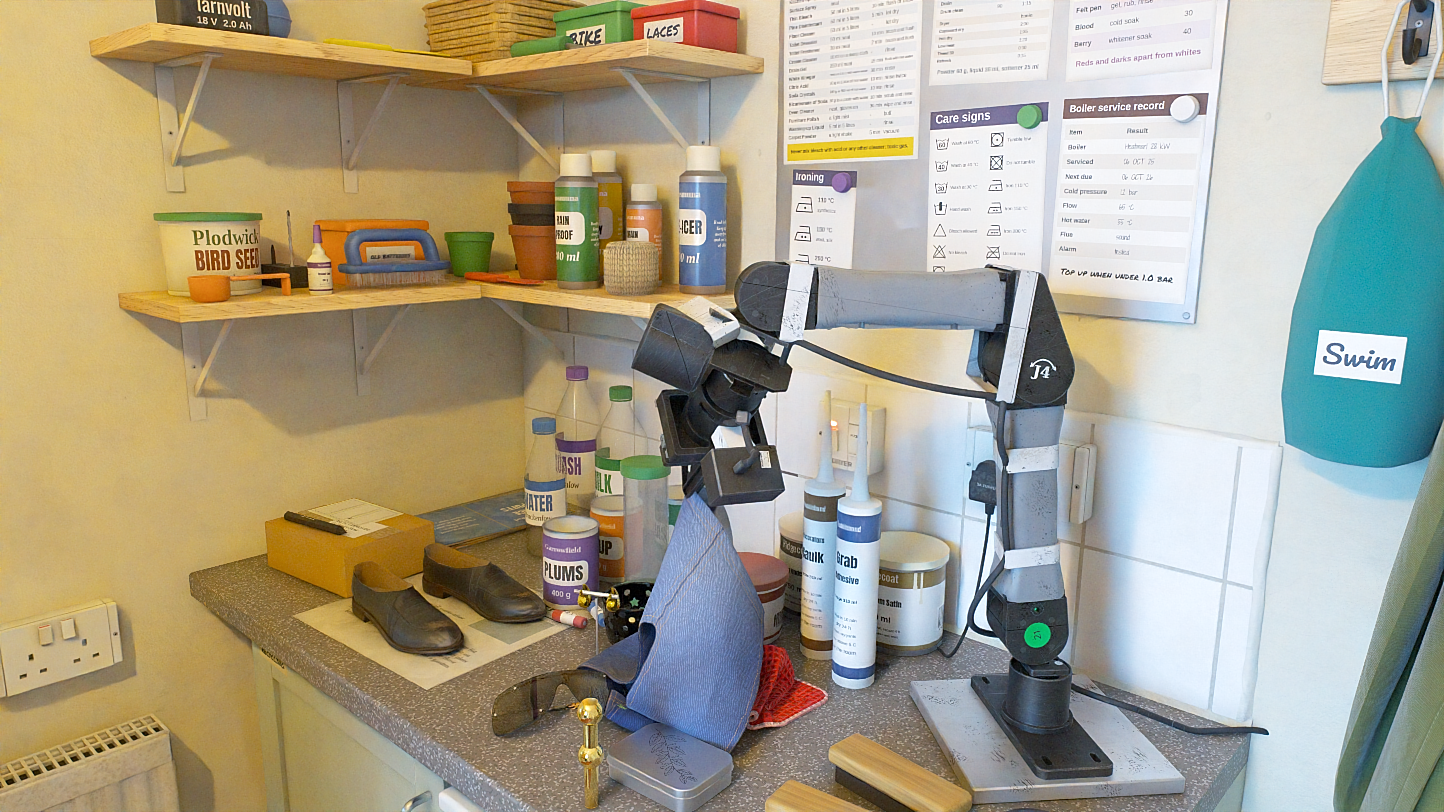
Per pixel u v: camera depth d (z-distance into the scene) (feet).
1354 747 2.910
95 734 4.368
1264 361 3.206
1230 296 3.247
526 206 4.969
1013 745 3.174
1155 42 3.267
